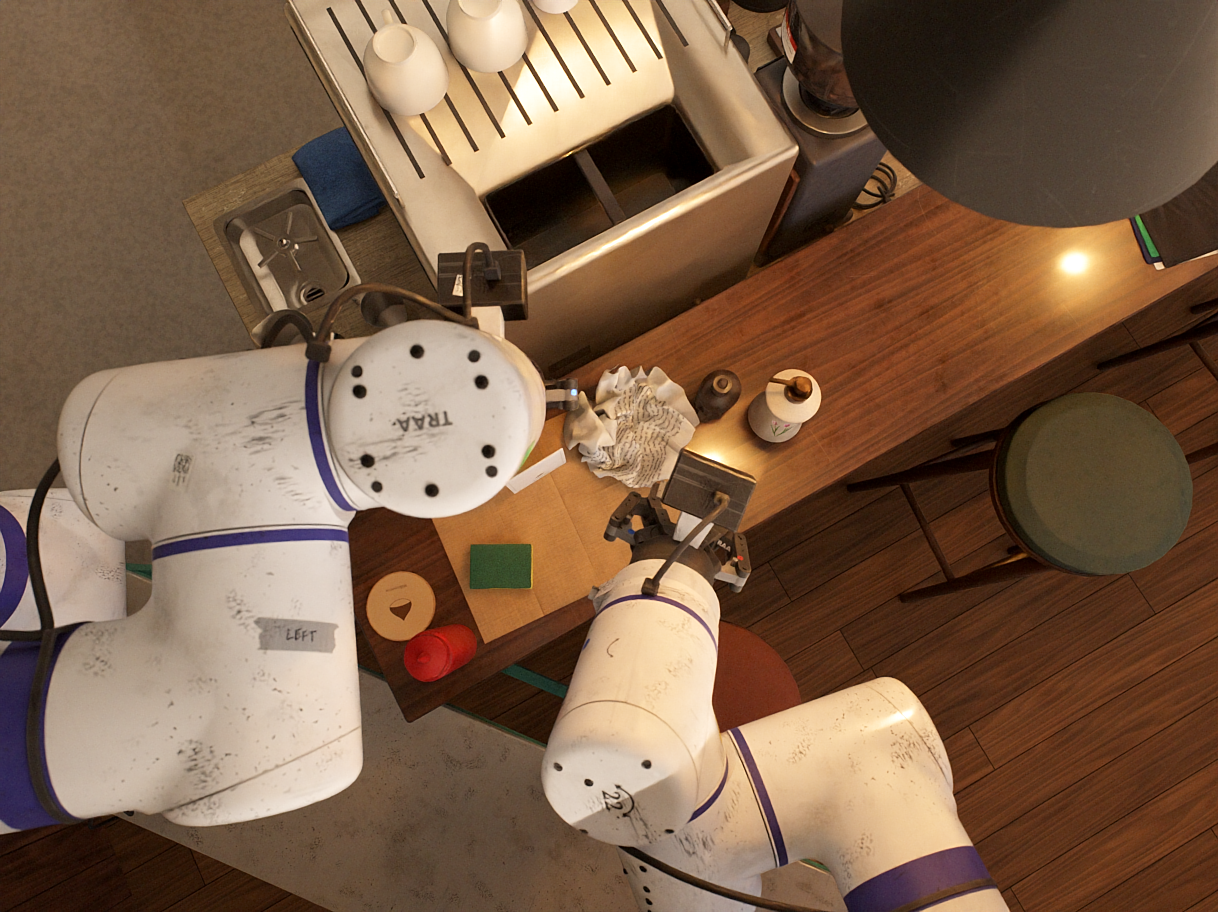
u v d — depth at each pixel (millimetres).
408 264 1286
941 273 1119
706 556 671
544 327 984
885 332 1103
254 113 2296
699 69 905
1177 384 2170
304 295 1331
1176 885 1950
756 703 1305
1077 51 349
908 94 393
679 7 919
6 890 1629
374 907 1063
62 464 412
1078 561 1357
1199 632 2055
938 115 388
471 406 381
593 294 965
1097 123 367
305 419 411
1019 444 1391
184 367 431
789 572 2075
